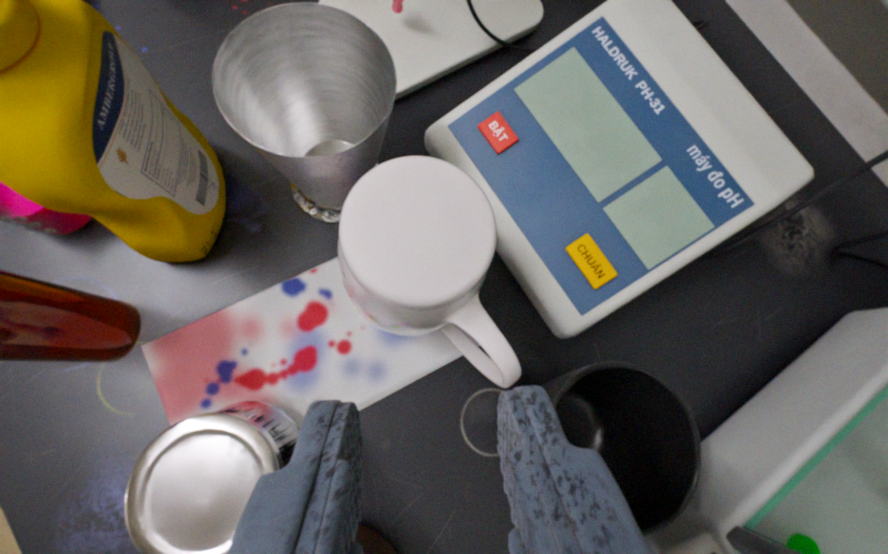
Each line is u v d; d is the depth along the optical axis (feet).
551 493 0.238
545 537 0.214
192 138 0.873
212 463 0.639
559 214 0.937
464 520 0.898
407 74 1.090
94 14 0.598
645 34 0.943
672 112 0.920
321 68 0.824
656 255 0.901
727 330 1.071
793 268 1.137
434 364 0.965
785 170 0.897
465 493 0.911
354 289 0.597
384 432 0.921
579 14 1.260
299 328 0.949
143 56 1.067
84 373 0.882
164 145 0.742
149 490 0.621
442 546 0.881
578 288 0.920
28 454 0.836
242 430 0.653
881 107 1.167
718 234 0.892
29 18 0.484
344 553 0.266
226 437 0.650
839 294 1.134
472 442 0.937
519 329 1.010
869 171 1.244
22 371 0.870
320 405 0.323
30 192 0.569
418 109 1.121
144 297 0.931
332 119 0.954
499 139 0.957
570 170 0.941
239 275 0.966
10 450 0.835
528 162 0.956
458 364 0.974
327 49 0.784
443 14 1.148
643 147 0.921
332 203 0.945
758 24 1.311
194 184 0.850
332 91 0.878
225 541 0.617
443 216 0.550
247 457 0.647
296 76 0.825
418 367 0.959
